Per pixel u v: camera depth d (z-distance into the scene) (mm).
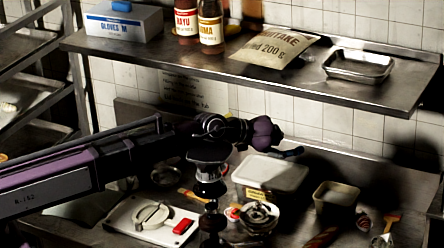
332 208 2378
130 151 1770
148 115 2783
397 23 2167
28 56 2592
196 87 2649
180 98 2709
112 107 2899
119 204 2540
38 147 2856
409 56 2184
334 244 2297
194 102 2686
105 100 2900
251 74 2161
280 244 2315
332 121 2440
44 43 2640
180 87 2685
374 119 2359
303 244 2308
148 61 2293
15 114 2683
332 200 2418
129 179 2572
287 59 2135
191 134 1840
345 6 2224
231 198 2530
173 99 2727
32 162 1718
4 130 2563
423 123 2279
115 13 2412
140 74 2749
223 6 2436
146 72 2731
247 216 2328
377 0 2164
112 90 2857
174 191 2584
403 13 2142
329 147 2471
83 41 2432
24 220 2494
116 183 2645
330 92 2046
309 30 2318
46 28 2875
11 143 2893
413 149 2339
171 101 2736
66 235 2415
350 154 2430
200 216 2424
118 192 2584
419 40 2157
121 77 2802
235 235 2366
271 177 2462
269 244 2319
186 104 2708
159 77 2710
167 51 2325
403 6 2132
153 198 2558
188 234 2359
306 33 2320
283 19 2350
